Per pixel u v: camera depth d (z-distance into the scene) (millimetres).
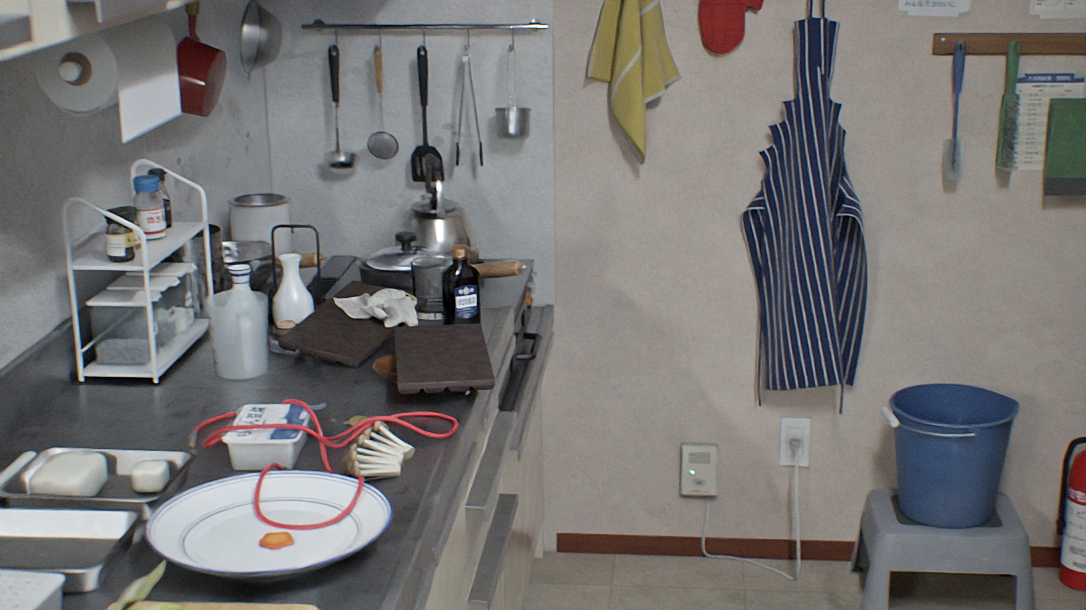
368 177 3469
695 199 3418
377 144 3445
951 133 3324
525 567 3265
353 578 1697
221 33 3106
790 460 3566
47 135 2272
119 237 2289
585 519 3666
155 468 1922
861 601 3432
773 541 3629
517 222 3467
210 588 1678
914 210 3380
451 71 3382
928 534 3261
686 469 3573
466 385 2213
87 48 1869
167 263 2546
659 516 3646
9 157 2141
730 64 3325
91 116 2438
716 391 3543
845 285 3417
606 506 3652
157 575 1469
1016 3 3233
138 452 1977
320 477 1888
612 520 3661
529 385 2995
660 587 3509
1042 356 3448
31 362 2186
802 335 3381
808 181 3296
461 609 2314
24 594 1554
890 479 3565
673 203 3425
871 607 3300
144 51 1970
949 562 3259
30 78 2210
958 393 3418
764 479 3594
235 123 3211
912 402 3414
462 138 3423
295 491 1878
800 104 3277
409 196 3473
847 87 3316
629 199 3432
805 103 3270
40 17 1421
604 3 3285
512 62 3364
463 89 3335
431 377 2226
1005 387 3476
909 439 3256
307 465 2013
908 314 3448
